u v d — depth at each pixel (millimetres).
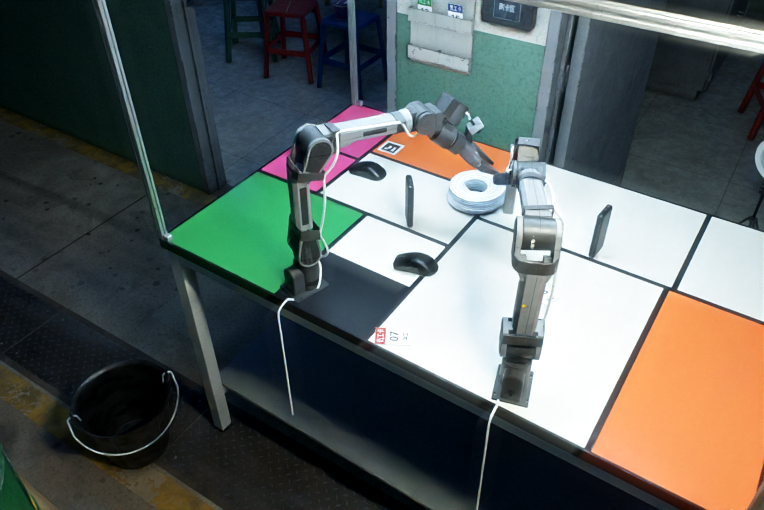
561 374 1537
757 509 1213
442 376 1535
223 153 3938
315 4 4535
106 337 2835
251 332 2850
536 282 1272
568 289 1751
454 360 1570
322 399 2291
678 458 1370
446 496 2016
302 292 1740
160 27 3110
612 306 1702
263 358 2433
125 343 2809
